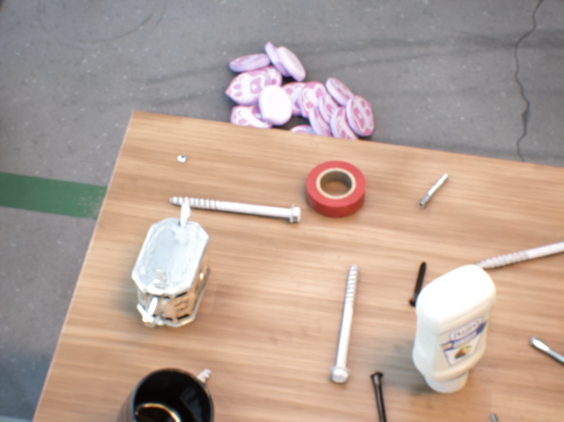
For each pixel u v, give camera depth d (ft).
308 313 5.010
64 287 8.524
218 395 4.824
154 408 4.705
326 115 9.052
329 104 9.126
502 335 4.947
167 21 9.785
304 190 5.326
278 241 5.192
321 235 5.205
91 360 4.911
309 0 9.883
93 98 9.388
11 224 8.800
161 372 4.506
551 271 5.099
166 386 4.633
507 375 4.855
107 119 9.282
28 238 8.737
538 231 5.202
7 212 8.854
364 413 4.777
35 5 9.891
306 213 5.264
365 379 4.853
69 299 8.474
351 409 4.787
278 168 5.388
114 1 9.903
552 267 5.109
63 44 9.673
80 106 9.350
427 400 4.803
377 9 9.825
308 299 5.044
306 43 9.649
